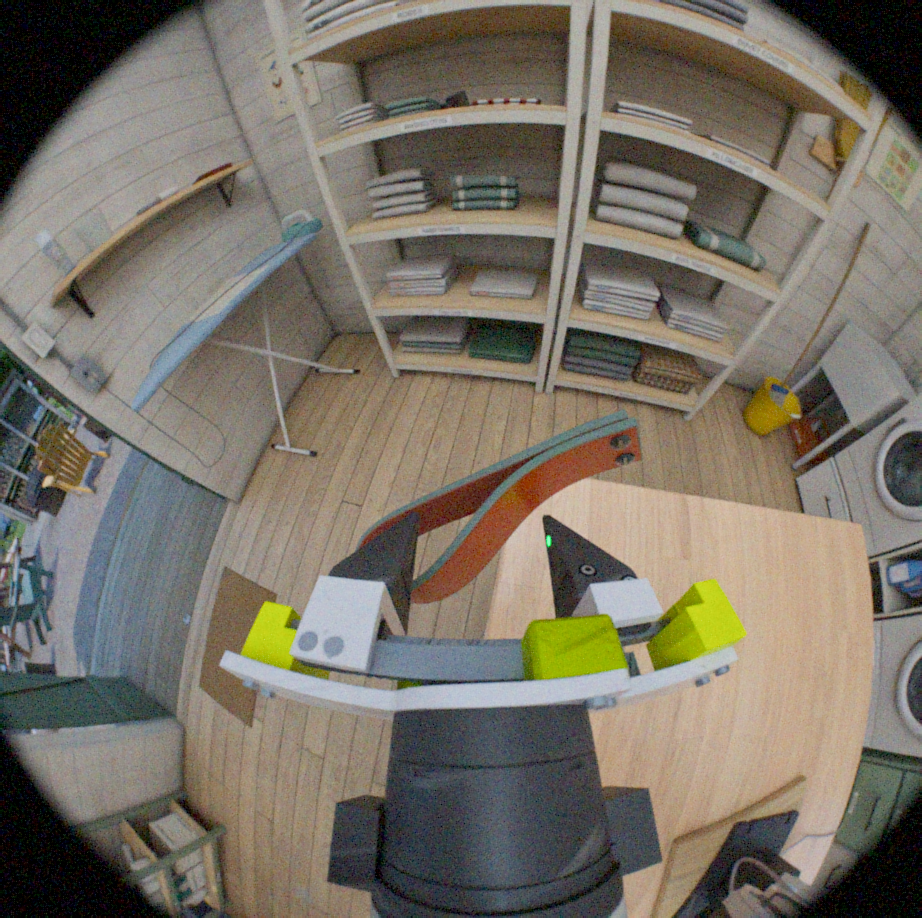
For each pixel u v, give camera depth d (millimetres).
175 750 543
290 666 60
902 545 369
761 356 1207
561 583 108
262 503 1289
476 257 1250
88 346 369
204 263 747
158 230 460
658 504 277
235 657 52
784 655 176
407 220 799
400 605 95
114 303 419
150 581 1061
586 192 584
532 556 264
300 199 943
